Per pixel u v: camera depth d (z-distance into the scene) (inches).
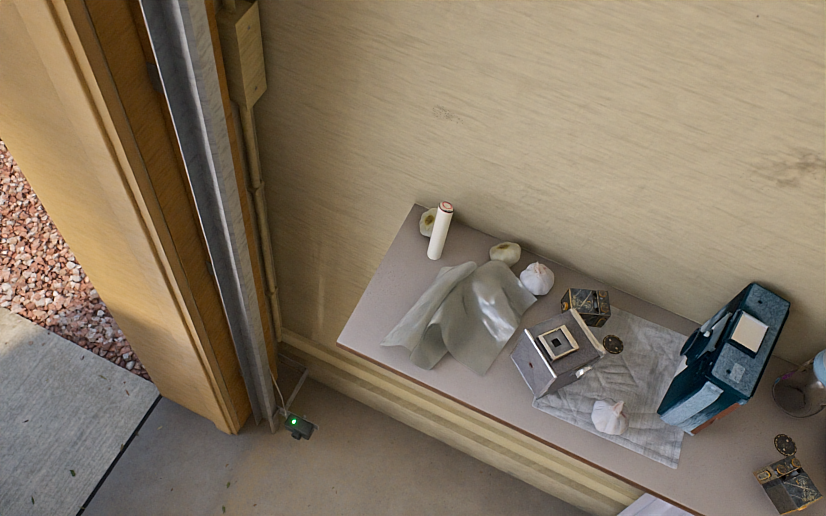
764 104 27.24
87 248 45.36
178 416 72.28
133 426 71.38
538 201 37.81
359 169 42.90
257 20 35.47
